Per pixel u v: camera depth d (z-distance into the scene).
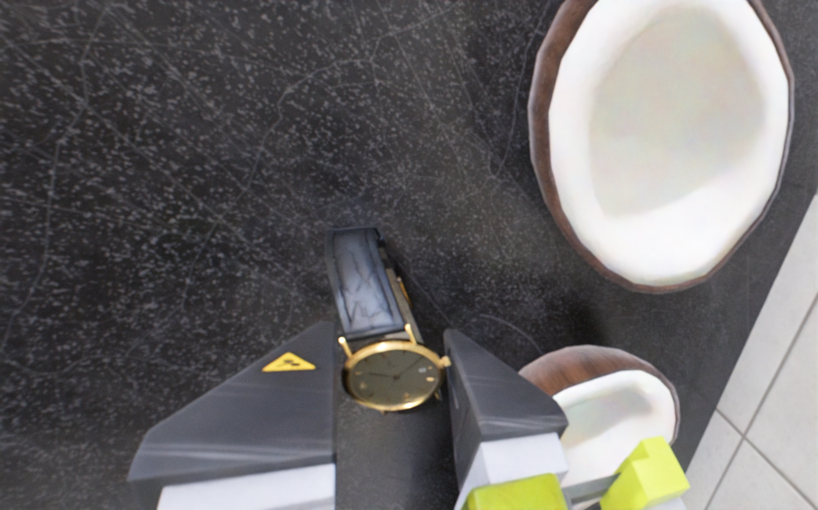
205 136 0.101
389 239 0.136
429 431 0.186
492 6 0.120
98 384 0.113
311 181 0.117
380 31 0.109
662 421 0.204
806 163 0.242
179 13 0.089
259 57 0.099
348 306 0.103
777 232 0.261
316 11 0.101
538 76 0.097
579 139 0.106
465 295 0.162
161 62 0.091
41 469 0.116
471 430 0.109
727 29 0.114
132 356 0.114
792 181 0.243
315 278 0.130
